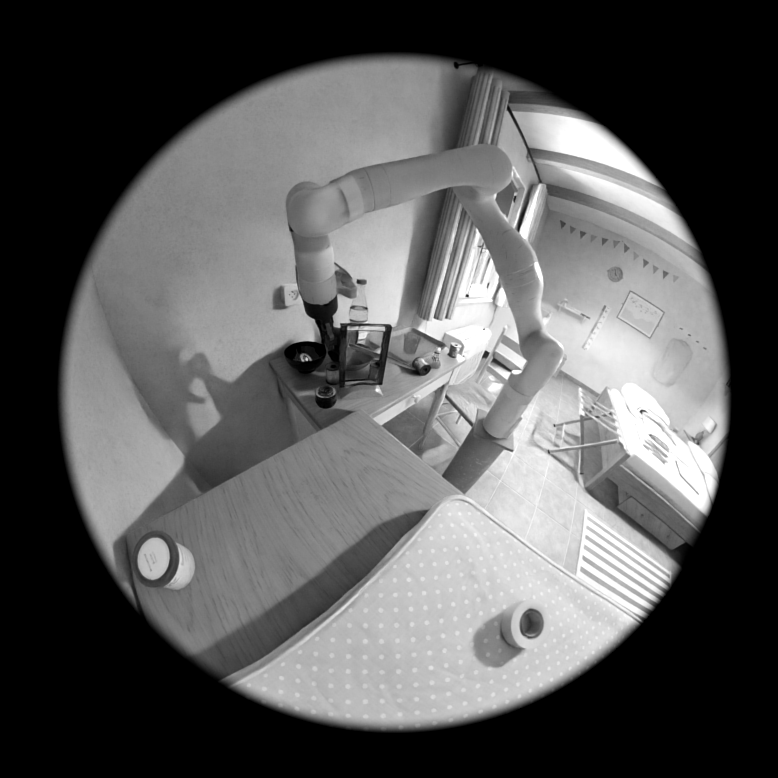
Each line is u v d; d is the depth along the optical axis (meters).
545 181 1.523
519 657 0.110
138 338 0.355
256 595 0.164
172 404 0.514
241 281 0.522
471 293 1.924
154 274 0.320
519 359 2.561
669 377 1.794
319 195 0.204
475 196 0.289
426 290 1.085
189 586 0.139
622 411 1.481
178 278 0.377
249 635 0.126
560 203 1.883
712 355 1.162
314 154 0.422
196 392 0.571
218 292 0.486
